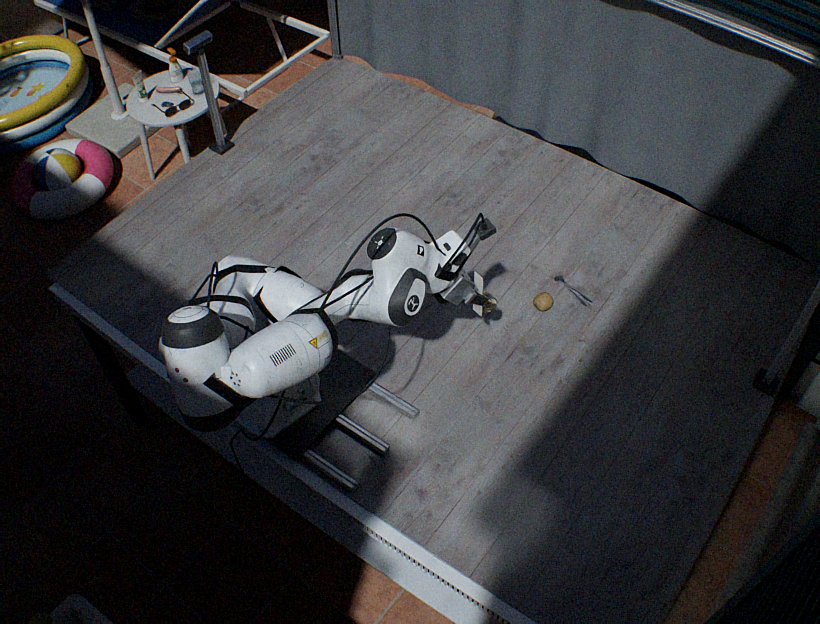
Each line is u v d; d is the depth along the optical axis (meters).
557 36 2.158
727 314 1.974
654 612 1.485
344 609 2.305
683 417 1.779
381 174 2.336
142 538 2.452
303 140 2.448
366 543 2.205
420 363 1.894
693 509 1.628
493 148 2.407
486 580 1.544
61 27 4.508
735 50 1.841
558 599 1.513
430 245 1.515
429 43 2.496
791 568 0.826
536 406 1.810
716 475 1.679
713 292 2.022
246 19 4.504
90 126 3.776
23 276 3.207
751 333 1.932
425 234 2.172
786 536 2.153
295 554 2.422
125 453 2.657
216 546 2.438
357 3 2.561
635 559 1.561
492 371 1.875
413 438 1.761
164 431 2.716
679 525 1.606
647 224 2.188
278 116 2.532
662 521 1.614
